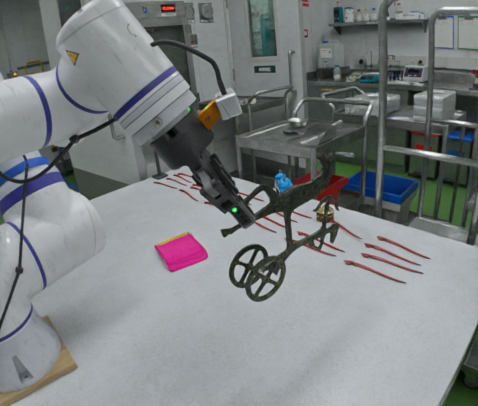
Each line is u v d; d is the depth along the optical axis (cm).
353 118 181.5
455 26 288.9
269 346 66.8
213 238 109.2
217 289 85.5
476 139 137.9
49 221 64.0
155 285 89.1
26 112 37.0
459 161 91.2
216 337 70.5
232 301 80.8
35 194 63.4
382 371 57.4
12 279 55.4
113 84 37.1
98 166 198.3
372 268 86.3
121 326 75.4
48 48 193.1
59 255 63.9
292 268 90.5
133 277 93.1
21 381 56.7
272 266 53.9
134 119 39.1
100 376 62.1
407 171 336.9
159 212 131.2
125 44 36.1
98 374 62.5
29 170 64.3
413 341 62.5
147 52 37.7
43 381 59.0
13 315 55.9
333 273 86.5
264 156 317.0
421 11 307.1
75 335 73.0
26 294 59.1
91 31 34.5
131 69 36.7
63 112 41.5
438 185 158.9
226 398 56.4
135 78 37.1
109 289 88.7
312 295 79.7
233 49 300.5
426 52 320.6
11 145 36.7
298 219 115.3
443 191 285.5
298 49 245.9
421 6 304.9
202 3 268.6
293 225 111.9
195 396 57.2
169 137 41.4
